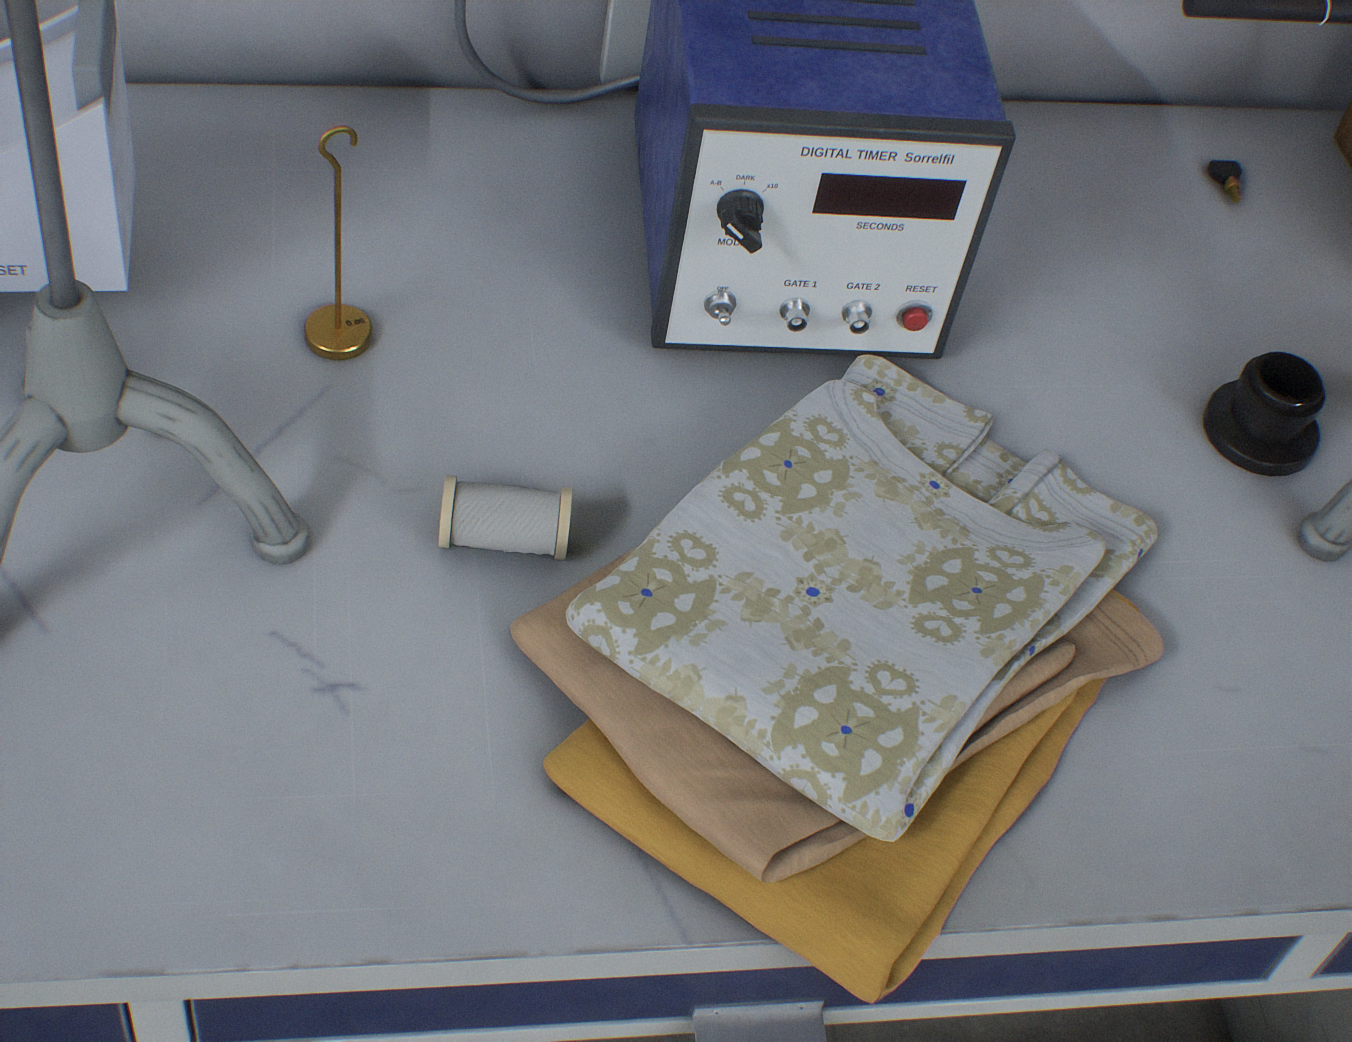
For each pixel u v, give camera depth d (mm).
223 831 762
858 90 857
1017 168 1070
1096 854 806
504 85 1032
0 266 861
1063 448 945
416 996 808
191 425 783
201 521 853
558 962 755
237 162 995
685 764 771
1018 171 1068
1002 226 1039
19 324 909
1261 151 1108
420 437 898
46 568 827
